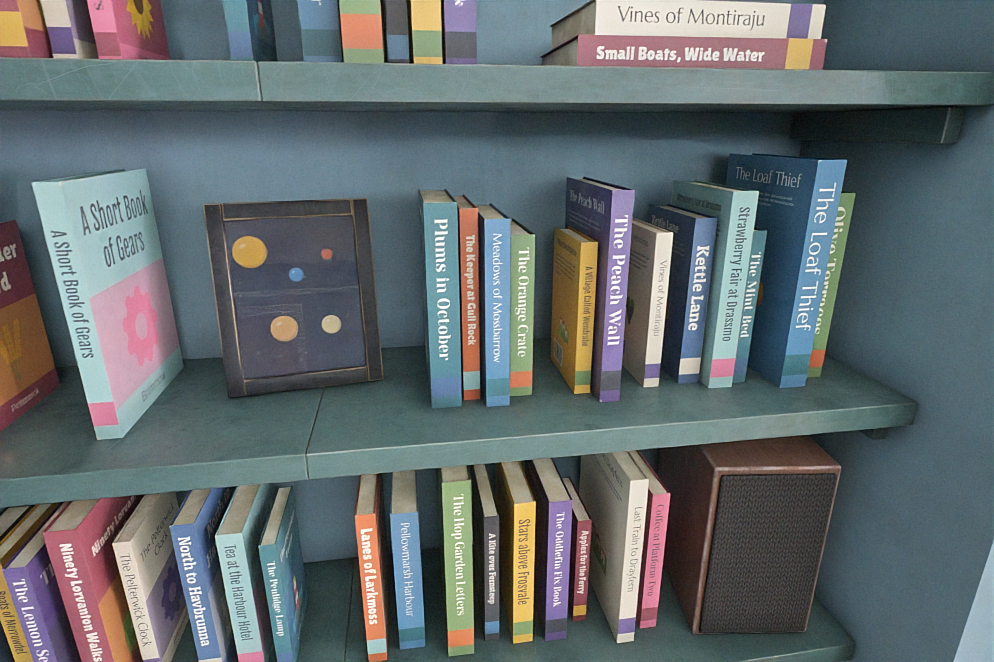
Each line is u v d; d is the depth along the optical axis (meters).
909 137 0.608
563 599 0.733
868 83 0.510
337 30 0.499
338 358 0.678
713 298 0.650
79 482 0.511
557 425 0.588
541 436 0.571
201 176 0.694
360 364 0.687
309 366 0.670
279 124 0.689
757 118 0.781
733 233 0.614
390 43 0.516
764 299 0.691
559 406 0.628
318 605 0.807
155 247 0.668
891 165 0.656
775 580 0.725
